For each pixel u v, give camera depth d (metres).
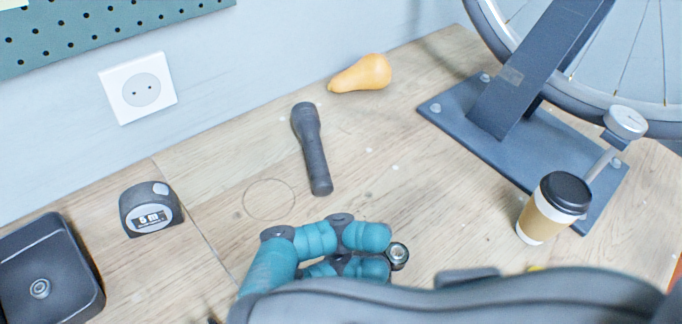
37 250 0.421
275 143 0.583
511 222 0.520
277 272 0.107
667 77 0.952
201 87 0.536
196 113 0.560
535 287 0.055
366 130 0.622
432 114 0.647
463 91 0.703
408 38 0.832
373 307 0.068
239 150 0.566
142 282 0.414
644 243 0.513
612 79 1.076
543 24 0.474
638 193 0.582
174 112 0.531
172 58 0.475
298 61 0.641
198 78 0.523
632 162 0.633
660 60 0.948
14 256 0.412
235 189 0.516
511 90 0.556
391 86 0.712
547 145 0.621
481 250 0.485
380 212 0.512
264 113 0.627
